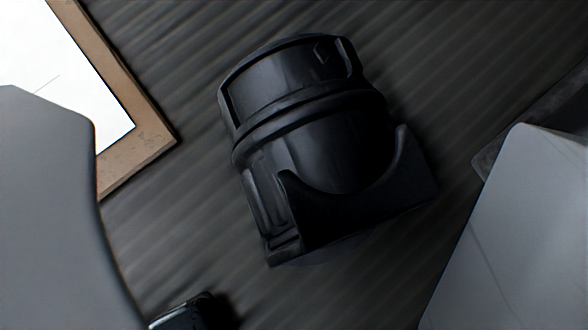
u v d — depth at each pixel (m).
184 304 0.137
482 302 0.082
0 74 0.139
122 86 0.145
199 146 0.150
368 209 0.088
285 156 0.098
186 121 0.150
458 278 0.094
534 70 0.169
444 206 0.158
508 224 0.078
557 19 0.173
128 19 0.151
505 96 0.166
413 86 0.162
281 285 0.148
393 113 0.160
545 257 0.066
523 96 0.167
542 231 0.068
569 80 0.159
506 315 0.073
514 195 0.078
